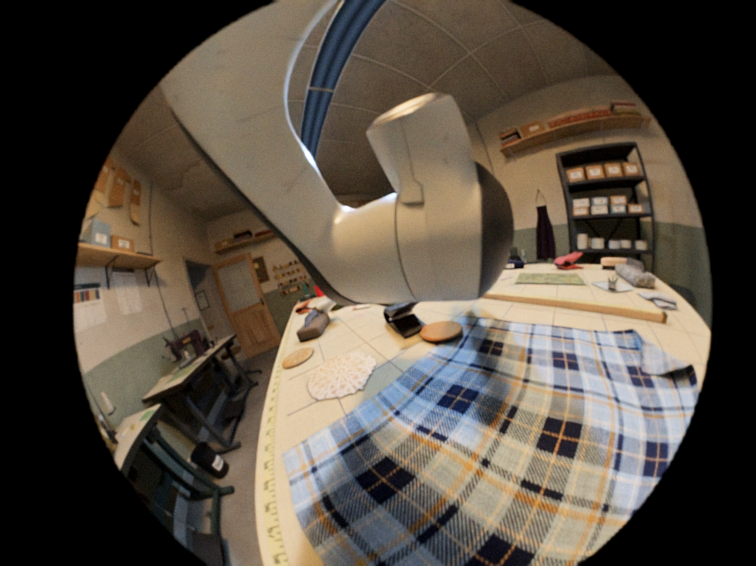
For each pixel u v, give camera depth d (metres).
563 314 0.213
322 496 0.070
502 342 0.214
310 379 0.238
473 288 0.084
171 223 0.798
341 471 0.094
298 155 0.071
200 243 1.539
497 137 1.286
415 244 0.081
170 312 0.782
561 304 0.233
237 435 0.778
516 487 0.050
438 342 0.271
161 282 0.682
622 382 0.056
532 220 1.486
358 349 0.316
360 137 1.561
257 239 2.275
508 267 0.667
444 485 0.072
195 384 0.556
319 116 0.968
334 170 2.197
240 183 0.053
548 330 0.193
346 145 1.656
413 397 0.169
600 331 0.127
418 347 0.273
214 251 1.761
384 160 0.096
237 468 0.493
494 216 0.065
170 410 0.354
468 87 0.772
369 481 0.085
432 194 0.071
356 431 0.137
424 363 0.224
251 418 0.994
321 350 0.346
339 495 0.071
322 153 1.668
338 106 0.952
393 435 0.126
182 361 0.795
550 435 0.071
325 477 0.088
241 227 2.169
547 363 0.141
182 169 0.544
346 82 0.672
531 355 0.165
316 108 0.851
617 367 0.072
